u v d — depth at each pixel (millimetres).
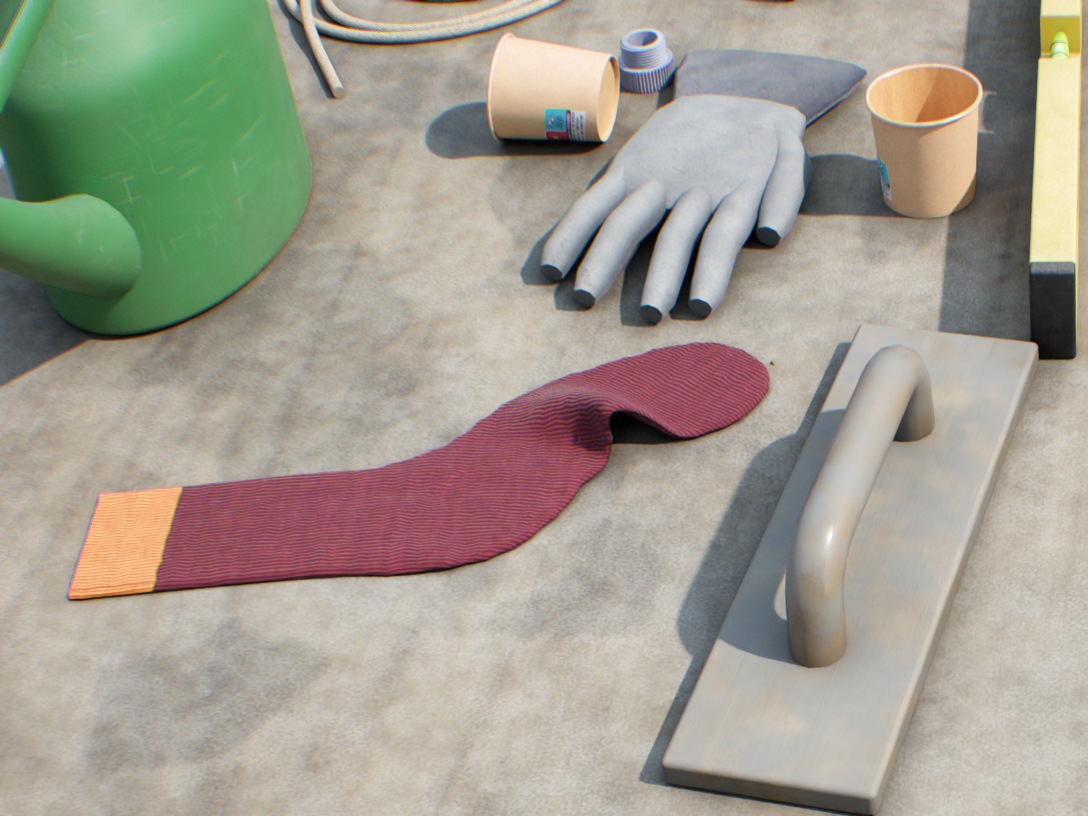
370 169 1258
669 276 1132
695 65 1283
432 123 1289
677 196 1182
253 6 1139
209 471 1074
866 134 1253
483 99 1305
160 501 1055
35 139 1072
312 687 966
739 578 1000
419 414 1095
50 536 1047
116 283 1113
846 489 931
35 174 1090
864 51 1319
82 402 1120
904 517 1002
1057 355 1097
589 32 1354
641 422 1081
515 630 984
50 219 1031
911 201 1183
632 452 1066
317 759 935
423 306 1159
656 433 1075
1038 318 1082
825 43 1328
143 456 1085
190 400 1115
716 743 912
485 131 1279
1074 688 943
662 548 1017
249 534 1034
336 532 1031
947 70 1182
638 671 963
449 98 1308
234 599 1008
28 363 1148
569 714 947
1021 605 980
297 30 1383
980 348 1086
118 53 1060
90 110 1062
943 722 933
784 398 1089
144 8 1066
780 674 937
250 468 1074
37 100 1058
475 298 1162
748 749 909
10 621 1006
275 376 1125
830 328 1126
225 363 1135
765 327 1130
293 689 965
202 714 957
